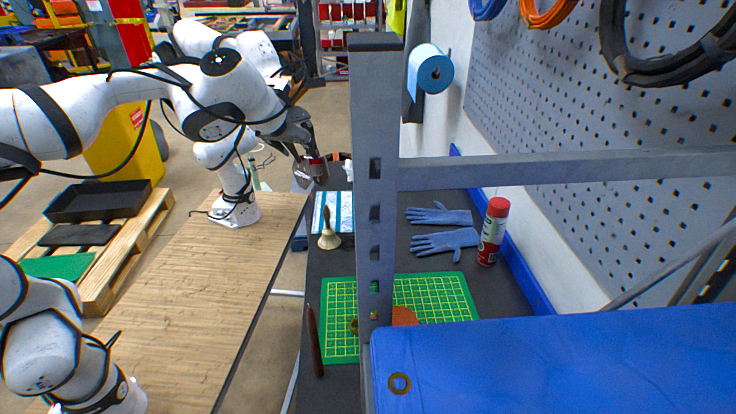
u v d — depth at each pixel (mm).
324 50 5745
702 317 416
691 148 372
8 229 2853
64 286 766
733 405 337
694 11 564
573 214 892
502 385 354
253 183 3238
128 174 3102
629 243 719
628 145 709
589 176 368
